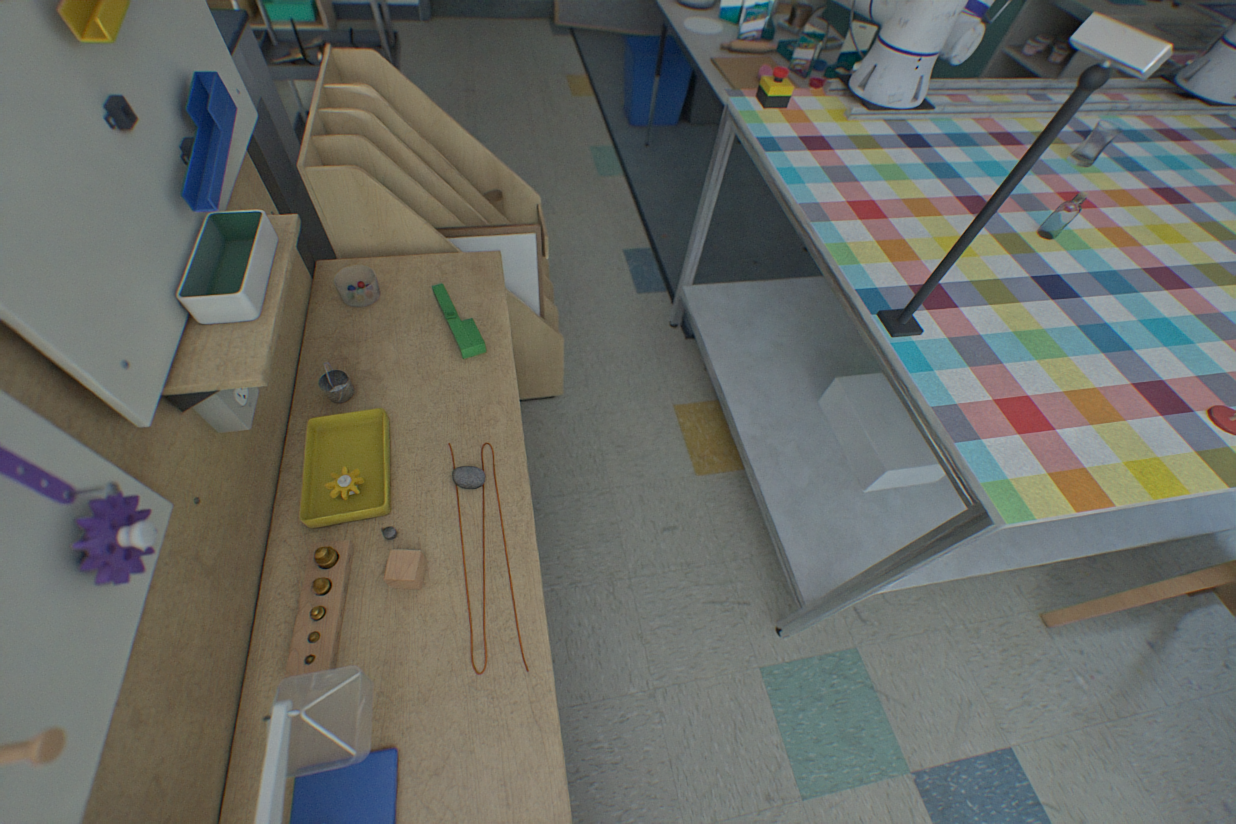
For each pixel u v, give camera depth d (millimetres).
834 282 1045
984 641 1501
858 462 1496
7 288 397
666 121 3048
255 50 1307
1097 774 1332
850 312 1003
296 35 2179
